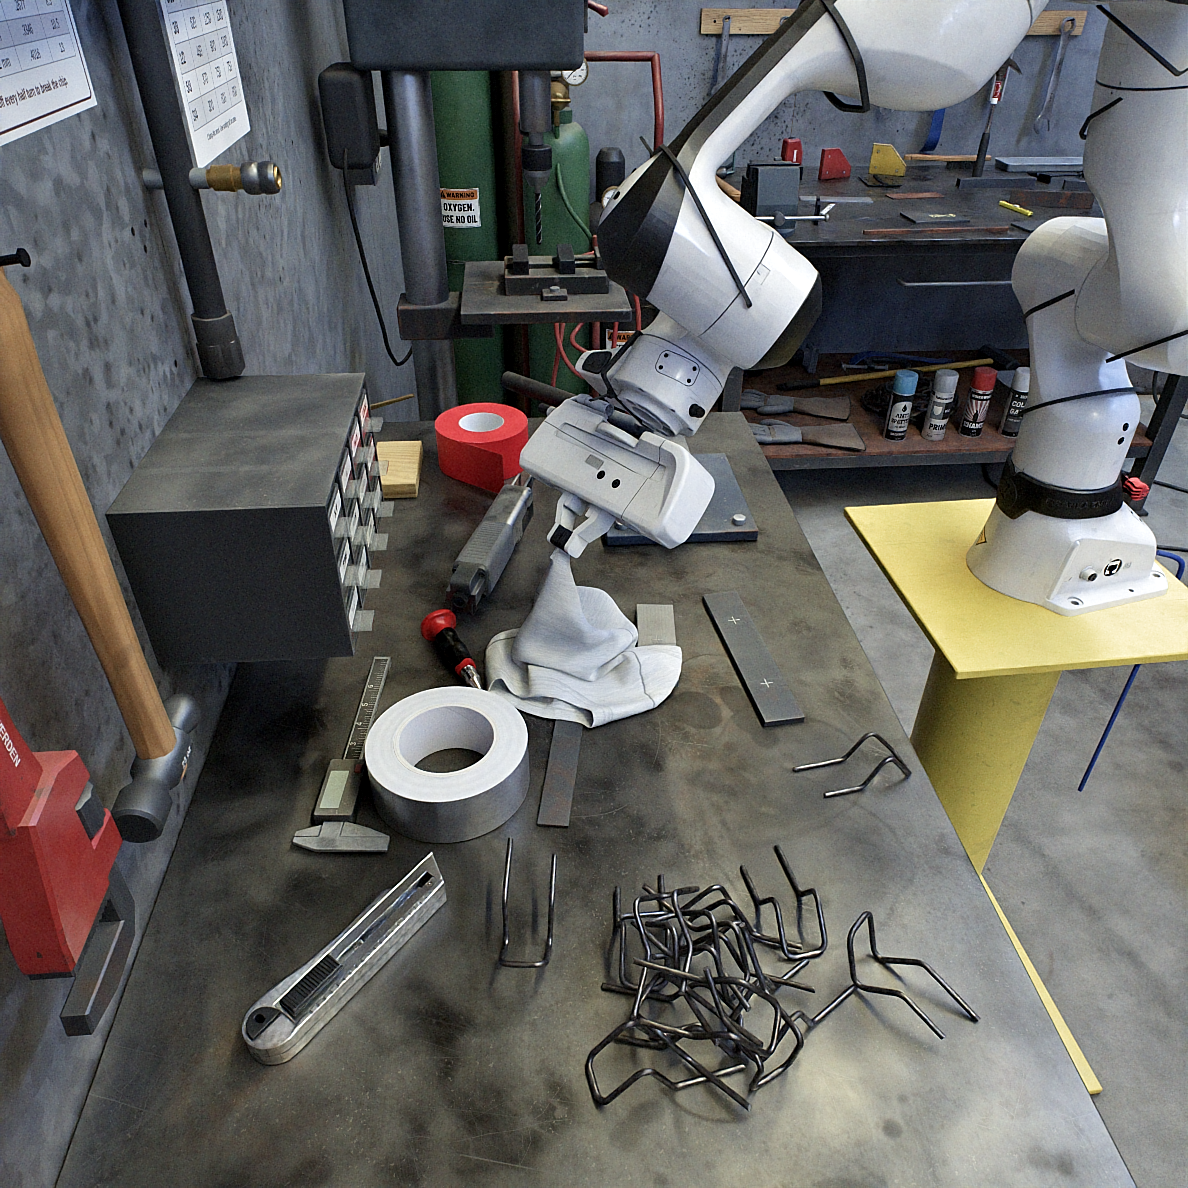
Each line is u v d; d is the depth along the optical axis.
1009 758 1.191
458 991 0.619
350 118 1.323
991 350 3.183
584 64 2.142
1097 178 0.826
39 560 0.539
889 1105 0.561
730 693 0.865
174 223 0.734
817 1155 0.538
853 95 0.691
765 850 0.717
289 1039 0.571
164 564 0.653
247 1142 0.541
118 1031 0.594
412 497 1.158
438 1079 0.572
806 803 0.756
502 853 0.712
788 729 0.827
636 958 0.583
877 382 3.083
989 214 2.462
